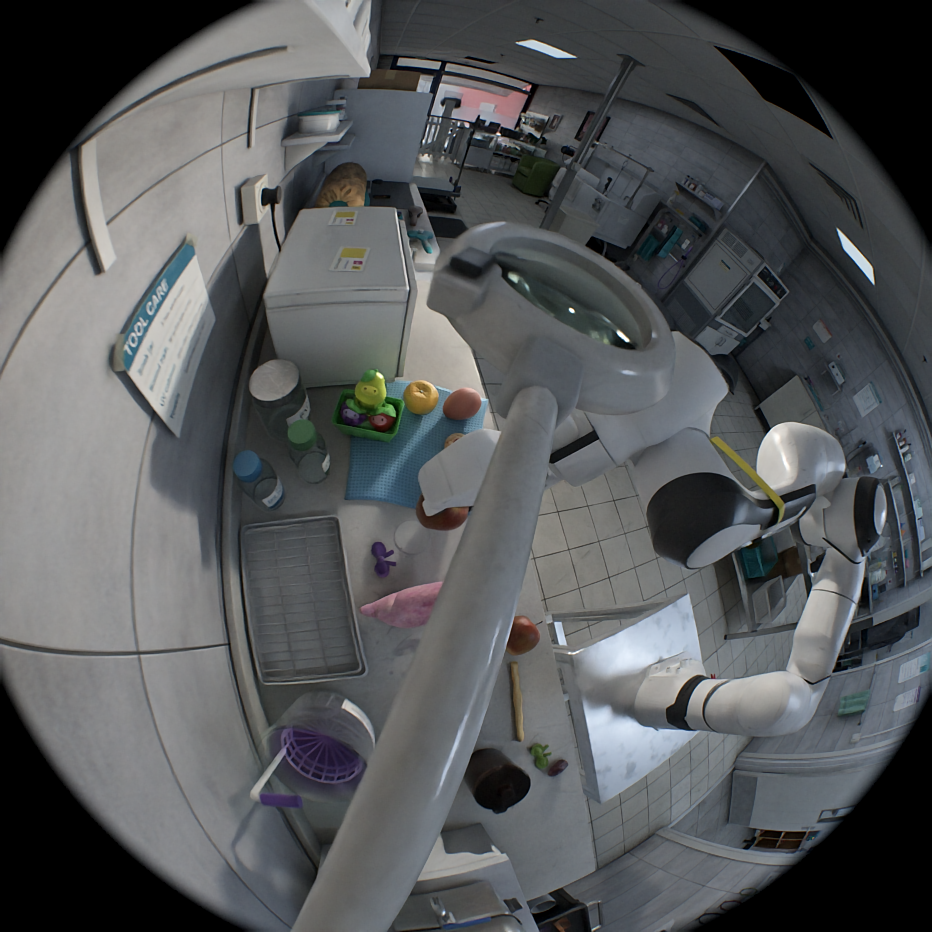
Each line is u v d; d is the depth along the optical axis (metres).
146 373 0.194
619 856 0.715
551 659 0.474
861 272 0.894
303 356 0.484
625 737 0.468
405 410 0.604
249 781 0.196
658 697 0.469
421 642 0.055
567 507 1.655
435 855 0.220
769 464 0.286
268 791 0.220
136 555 0.174
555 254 0.198
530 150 4.458
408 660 0.423
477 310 0.136
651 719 0.459
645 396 0.147
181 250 0.205
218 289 0.351
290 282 0.372
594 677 0.520
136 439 0.192
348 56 0.081
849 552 0.225
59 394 0.080
